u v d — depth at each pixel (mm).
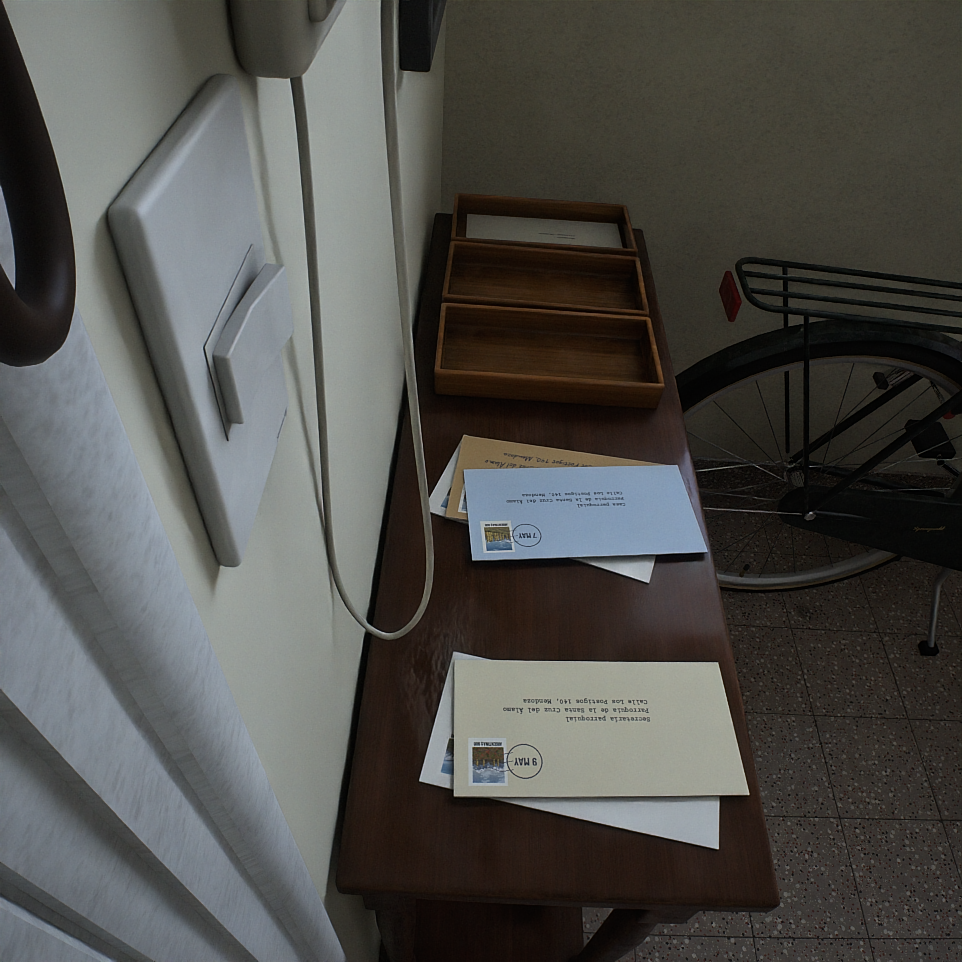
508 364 862
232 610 250
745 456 1780
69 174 130
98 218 142
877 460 1243
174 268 162
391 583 659
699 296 1455
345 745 557
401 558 677
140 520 135
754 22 1090
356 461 519
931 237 1337
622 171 1275
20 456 102
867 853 1286
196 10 179
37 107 72
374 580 685
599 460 767
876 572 1710
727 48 1120
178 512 196
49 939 124
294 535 338
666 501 733
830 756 1405
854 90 1155
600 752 563
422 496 388
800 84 1153
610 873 510
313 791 429
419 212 895
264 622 294
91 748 128
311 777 420
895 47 1103
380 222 553
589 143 1241
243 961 252
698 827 532
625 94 1179
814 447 1382
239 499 223
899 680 1523
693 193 1298
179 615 158
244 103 223
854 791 1361
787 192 1288
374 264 538
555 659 619
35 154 73
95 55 135
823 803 1343
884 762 1402
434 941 1001
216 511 209
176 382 174
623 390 814
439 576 667
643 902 500
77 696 122
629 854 519
